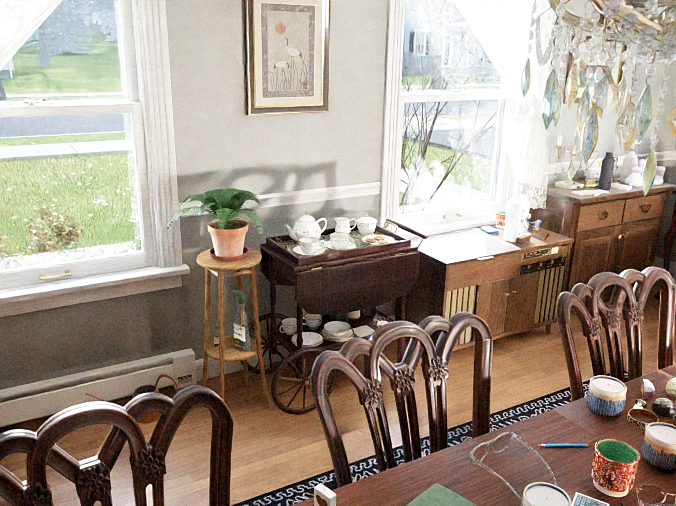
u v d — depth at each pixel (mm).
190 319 3058
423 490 1283
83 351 2842
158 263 2912
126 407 1181
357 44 3073
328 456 2610
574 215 3699
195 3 2645
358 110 3183
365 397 1422
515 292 3400
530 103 3558
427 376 1537
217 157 2888
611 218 3846
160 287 2919
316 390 1322
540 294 3561
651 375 1747
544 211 3874
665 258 4189
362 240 2983
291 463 2562
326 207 3256
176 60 2674
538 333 3752
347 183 3277
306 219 2911
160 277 2852
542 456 1396
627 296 1883
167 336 3024
